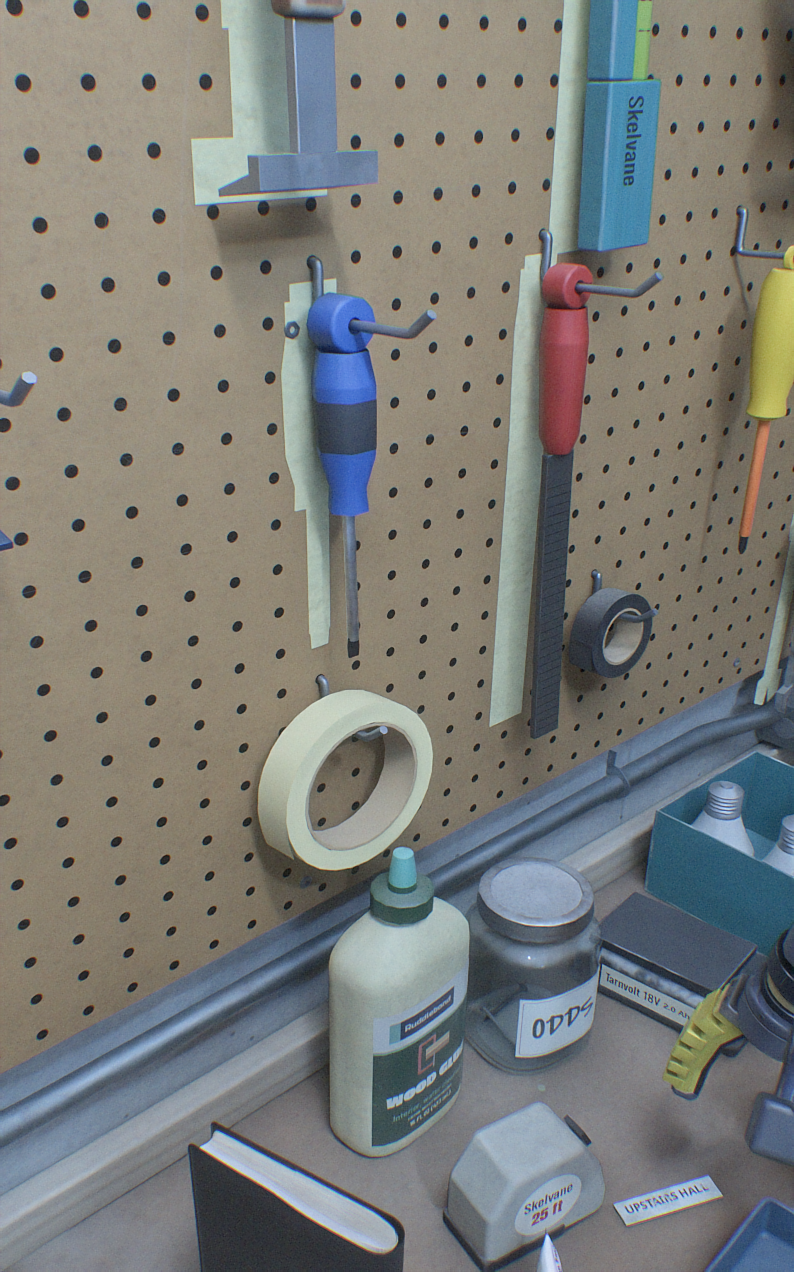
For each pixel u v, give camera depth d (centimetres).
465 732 76.7
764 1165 74.4
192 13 46.7
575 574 78.3
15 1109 64.4
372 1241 52.3
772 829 104.0
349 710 63.7
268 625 61.4
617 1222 70.5
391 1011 68.2
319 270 54.6
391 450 62.7
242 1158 56.1
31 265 46.2
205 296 51.8
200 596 57.7
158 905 63.8
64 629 53.3
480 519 69.7
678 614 89.3
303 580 61.9
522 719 80.6
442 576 69.3
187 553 56.2
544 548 70.2
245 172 50.8
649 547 83.1
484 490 69.0
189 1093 73.8
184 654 58.4
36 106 44.1
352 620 61.4
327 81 47.8
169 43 46.5
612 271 69.3
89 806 58.0
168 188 48.8
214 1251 59.5
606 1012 85.8
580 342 64.6
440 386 63.4
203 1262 60.7
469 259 61.4
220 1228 58.1
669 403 78.2
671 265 72.8
